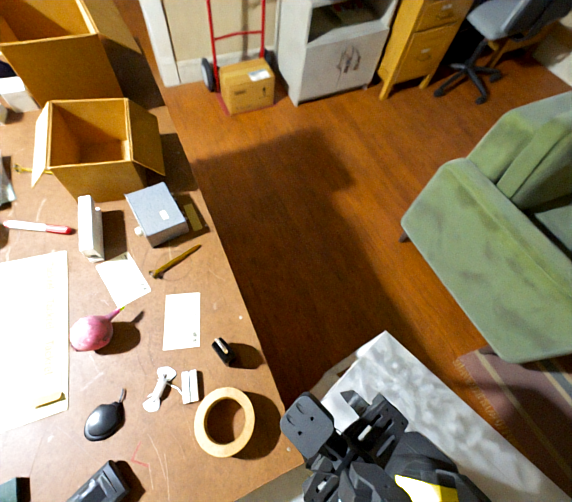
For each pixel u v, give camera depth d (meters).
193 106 2.316
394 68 2.264
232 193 1.975
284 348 1.545
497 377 1.548
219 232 1.835
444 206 1.417
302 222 1.905
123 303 0.720
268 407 0.639
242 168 2.077
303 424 0.340
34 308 0.703
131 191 0.832
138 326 0.698
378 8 2.183
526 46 2.801
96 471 0.580
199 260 0.783
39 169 0.746
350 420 0.720
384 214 1.969
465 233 1.362
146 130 0.838
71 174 0.748
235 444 0.566
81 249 0.710
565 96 1.249
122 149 0.930
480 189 1.296
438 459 0.692
